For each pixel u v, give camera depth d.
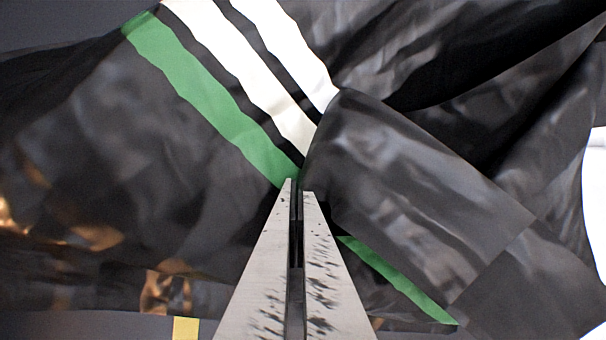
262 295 0.084
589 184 0.200
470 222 0.149
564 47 0.130
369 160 0.147
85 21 0.202
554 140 0.144
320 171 0.141
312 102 0.164
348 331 0.074
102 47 0.139
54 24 0.201
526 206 0.148
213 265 0.147
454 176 0.149
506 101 0.145
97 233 0.136
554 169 0.146
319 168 0.142
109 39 0.141
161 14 0.140
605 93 0.228
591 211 0.199
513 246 0.147
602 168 0.204
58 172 0.133
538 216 0.153
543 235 0.145
